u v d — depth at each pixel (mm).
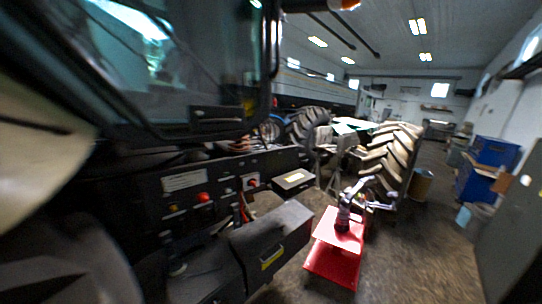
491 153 2848
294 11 732
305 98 5898
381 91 14367
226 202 1313
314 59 12442
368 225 2031
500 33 5936
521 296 1299
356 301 1430
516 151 2651
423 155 7055
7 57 420
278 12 681
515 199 1672
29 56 353
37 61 361
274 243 1033
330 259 1763
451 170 5550
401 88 13269
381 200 2421
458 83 10926
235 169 908
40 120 313
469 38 6612
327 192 3054
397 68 12860
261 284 1050
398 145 2190
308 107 3606
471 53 8017
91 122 464
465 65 9843
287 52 10365
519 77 3652
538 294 1234
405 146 2103
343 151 2781
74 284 372
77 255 395
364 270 1711
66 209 709
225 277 816
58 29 325
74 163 299
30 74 438
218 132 654
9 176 218
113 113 563
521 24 5250
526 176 1626
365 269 1724
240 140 959
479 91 8867
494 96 5608
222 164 842
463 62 9350
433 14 5423
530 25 4477
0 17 359
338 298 1432
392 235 2251
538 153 1569
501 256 1579
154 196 657
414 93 12730
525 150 2678
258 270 985
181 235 1110
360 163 4893
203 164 770
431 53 8781
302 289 1458
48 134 303
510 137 3357
